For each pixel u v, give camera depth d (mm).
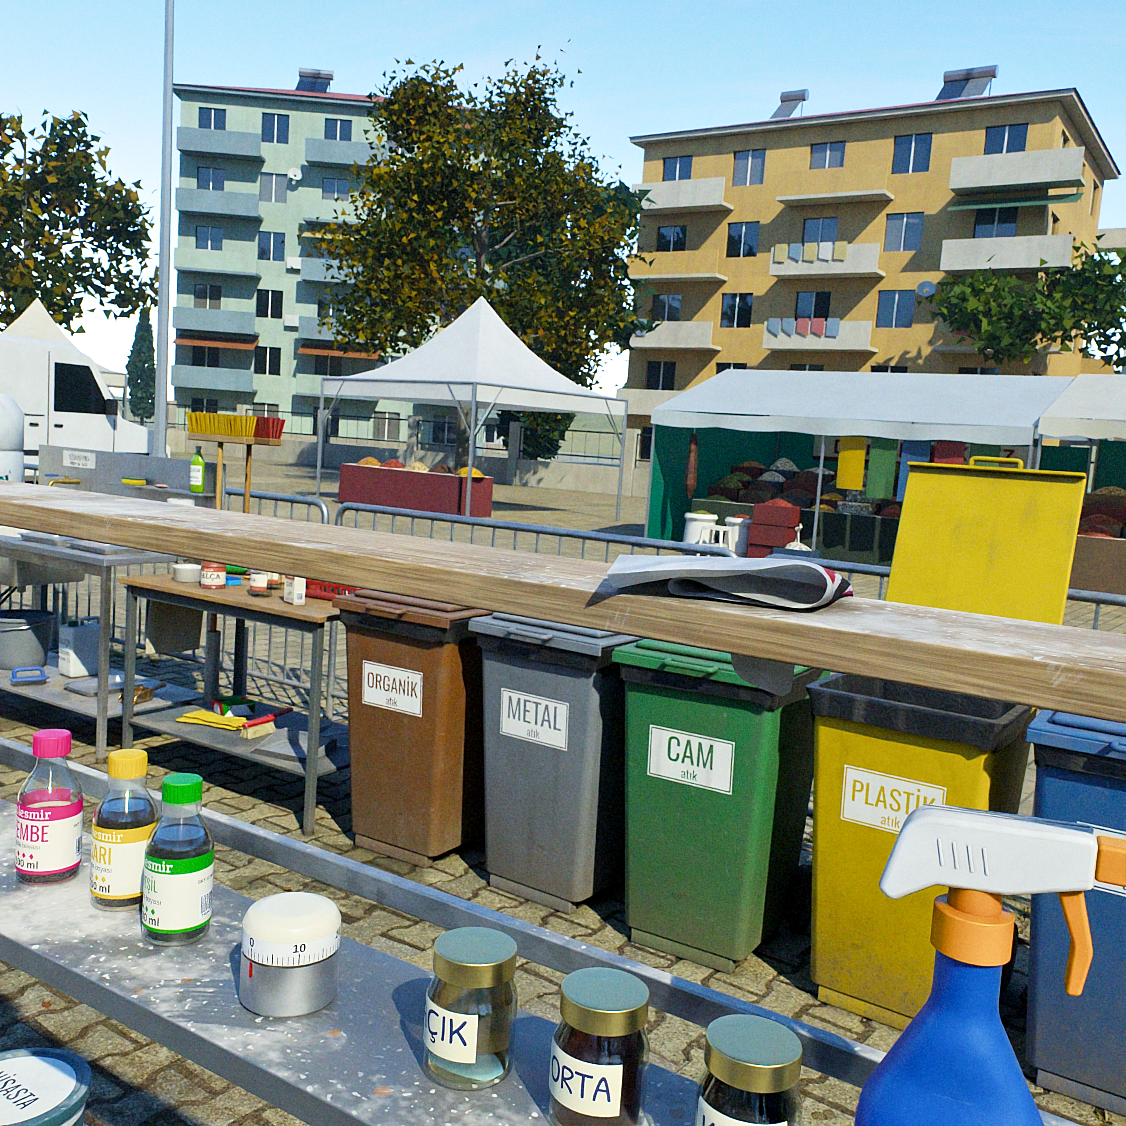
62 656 5230
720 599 544
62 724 5157
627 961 701
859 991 2958
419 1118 607
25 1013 2715
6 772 4450
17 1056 973
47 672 5296
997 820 478
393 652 3709
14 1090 925
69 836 869
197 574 4464
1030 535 3244
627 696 3215
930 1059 483
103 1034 2645
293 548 660
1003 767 2834
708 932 3160
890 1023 2922
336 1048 669
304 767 4038
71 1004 2770
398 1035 687
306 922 699
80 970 742
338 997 728
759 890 3152
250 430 4794
